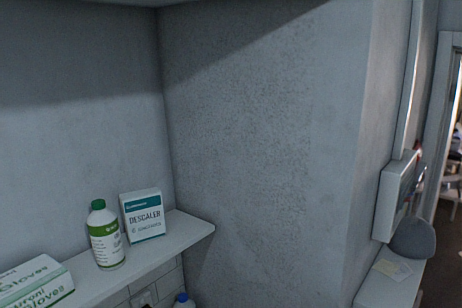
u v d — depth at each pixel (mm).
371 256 1029
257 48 686
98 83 756
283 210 780
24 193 653
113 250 727
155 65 885
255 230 864
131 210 810
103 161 813
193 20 771
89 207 803
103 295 669
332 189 677
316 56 611
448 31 1308
